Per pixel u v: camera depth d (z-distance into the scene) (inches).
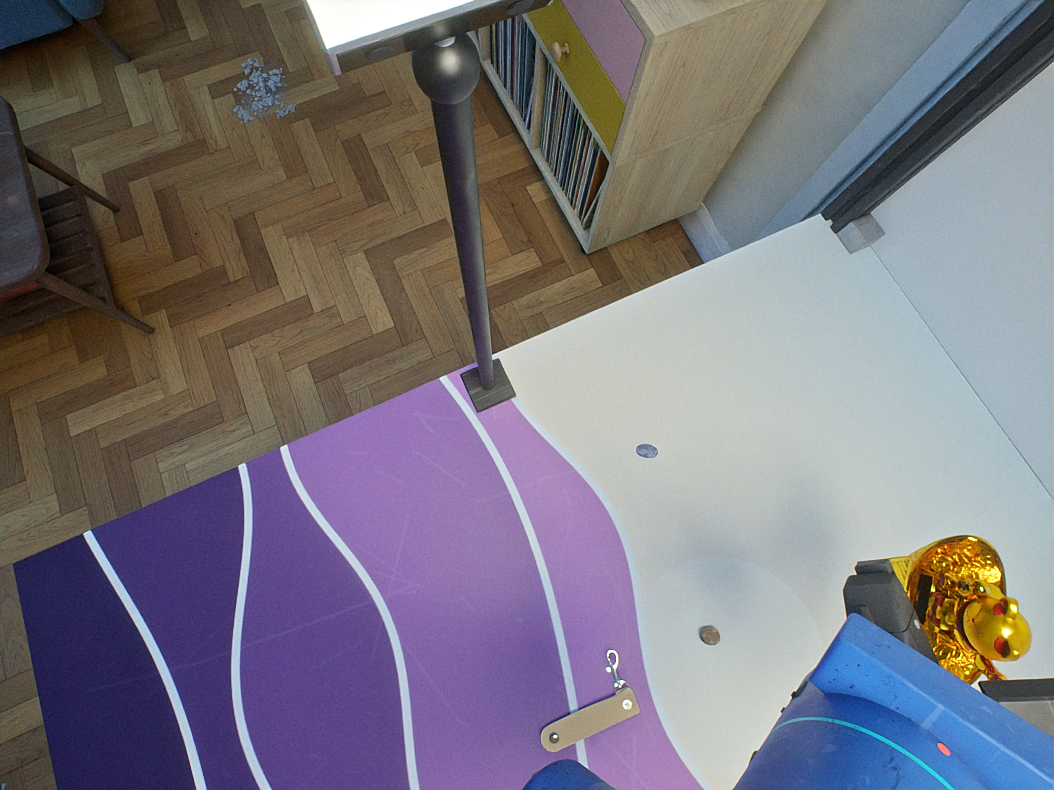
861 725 9.33
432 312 59.27
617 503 26.26
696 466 26.75
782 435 27.17
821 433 27.20
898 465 26.78
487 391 27.26
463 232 12.04
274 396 56.68
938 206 25.56
